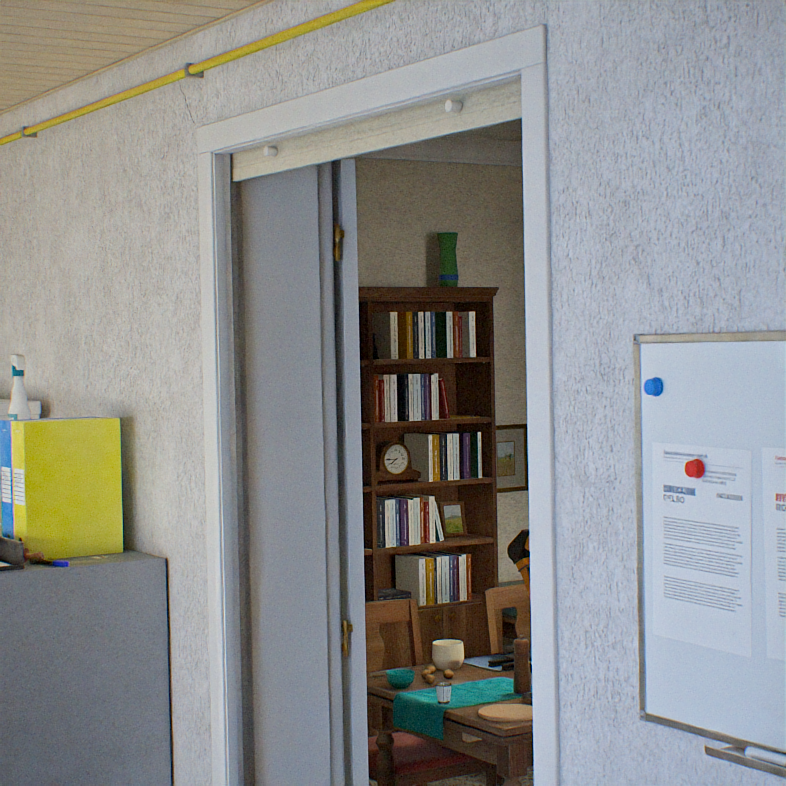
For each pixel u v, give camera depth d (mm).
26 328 4857
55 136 4595
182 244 3883
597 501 2571
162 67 3950
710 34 2318
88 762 3900
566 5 2598
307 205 3854
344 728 4019
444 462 7054
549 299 2653
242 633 3770
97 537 4094
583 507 2602
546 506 2669
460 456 7132
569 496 2632
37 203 4740
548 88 2645
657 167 2424
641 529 2461
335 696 3928
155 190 4010
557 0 2617
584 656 2612
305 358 3856
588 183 2565
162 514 4037
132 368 4171
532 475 2700
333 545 3920
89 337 4421
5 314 5019
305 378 3857
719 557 2321
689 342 2357
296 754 3856
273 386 3811
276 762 3827
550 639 2671
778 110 2210
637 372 2457
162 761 4005
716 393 2316
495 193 7531
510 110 2792
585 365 2586
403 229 7258
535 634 2707
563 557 2651
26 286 4845
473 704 4780
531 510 2707
